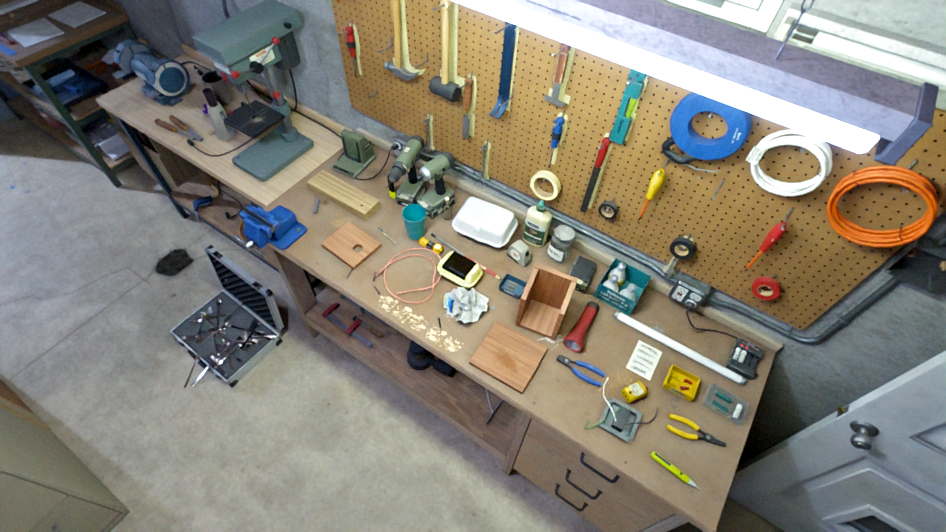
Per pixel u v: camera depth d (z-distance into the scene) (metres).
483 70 1.531
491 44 1.449
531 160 1.671
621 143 1.383
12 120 3.511
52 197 3.095
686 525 2.122
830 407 1.675
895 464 1.475
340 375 2.467
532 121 1.555
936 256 1.156
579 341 1.557
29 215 3.003
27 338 2.524
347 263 1.754
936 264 1.168
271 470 2.192
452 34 1.506
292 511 2.098
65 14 2.681
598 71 1.311
